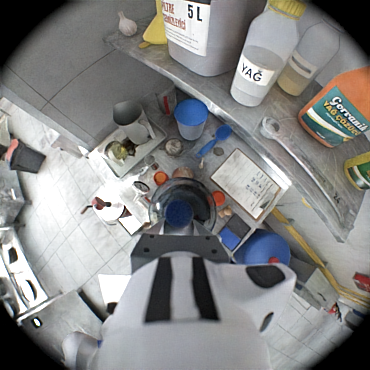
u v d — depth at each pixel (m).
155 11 0.330
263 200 0.612
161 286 0.058
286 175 0.211
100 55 0.358
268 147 0.209
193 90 0.235
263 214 0.603
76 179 1.530
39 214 1.448
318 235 0.698
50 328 0.603
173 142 0.562
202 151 0.638
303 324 1.133
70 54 0.282
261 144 0.211
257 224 0.598
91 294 1.268
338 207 0.180
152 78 0.619
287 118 0.220
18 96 0.240
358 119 0.122
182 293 0.054
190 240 0.148
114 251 1.373
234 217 0.603
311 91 0.236
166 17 0.160
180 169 0.592
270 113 0.221
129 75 0.516
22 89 0.238
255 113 0.221
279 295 0.067
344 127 0.149
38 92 0.289
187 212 0.247
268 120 0.209
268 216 1.173
